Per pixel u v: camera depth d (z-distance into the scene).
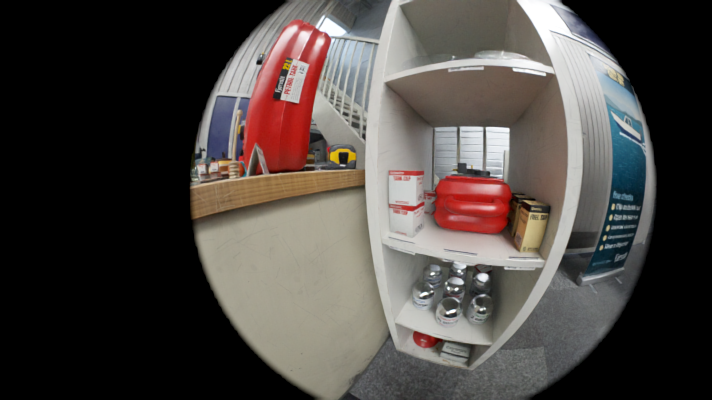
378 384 0.198
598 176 0.763
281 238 0.149
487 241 0.274
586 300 0.370
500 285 0.387
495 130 1.398
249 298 0.060
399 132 0.327
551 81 0.137
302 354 0.091
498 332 0.241
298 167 0.279
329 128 0.938
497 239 0.279
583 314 0.285
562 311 0.423
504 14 0.160
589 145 0.774
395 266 0.354
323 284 0.219
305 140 0.271
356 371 0.206
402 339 0.412
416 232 0.310
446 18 0.236
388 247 0.318
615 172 0.385
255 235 0.105
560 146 0.159
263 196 0.117
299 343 0.103
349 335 0.250
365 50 1.828
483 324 0.316
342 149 0.313
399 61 0.270
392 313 0.337
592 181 0.812
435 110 0.395
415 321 0.352
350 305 0.285
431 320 0.357
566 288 0.597
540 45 0.116
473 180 0.304
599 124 0.644
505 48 0.306
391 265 0.333
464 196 0.295
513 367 0.222
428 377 0.264
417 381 0.240
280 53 0.111
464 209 0.235
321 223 0.233
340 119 0.878
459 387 0.191
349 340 0.243
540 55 0.134
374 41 0.681
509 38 0.236
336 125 0.901
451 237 0.300
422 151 0.492
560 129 0.151
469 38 0.320
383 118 0.259
